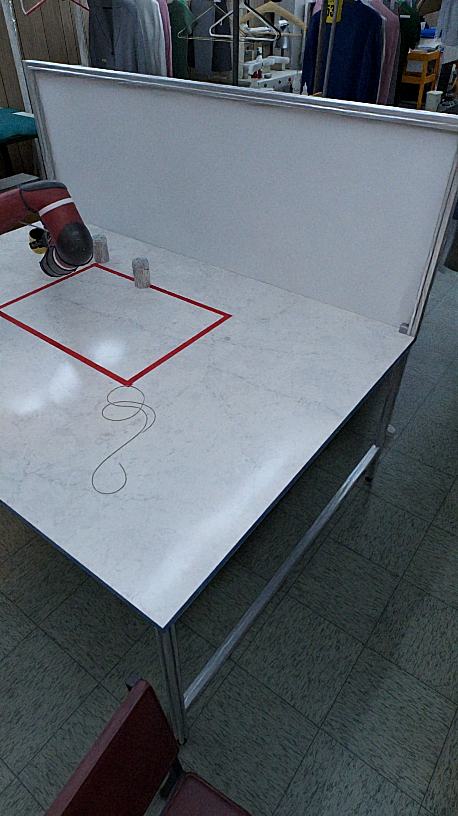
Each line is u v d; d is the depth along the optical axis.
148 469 1.281
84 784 0.723
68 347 1.696
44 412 1.446
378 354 1.668
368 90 3.495
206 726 1.502
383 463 2.308
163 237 2.265
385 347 1.699
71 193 2.490
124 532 1.137
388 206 1.596
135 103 1.978
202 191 2.003
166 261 2.201
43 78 2.205
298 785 1.394
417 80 7.716
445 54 7.853
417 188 1.517
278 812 1.349
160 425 1.405
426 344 3.047
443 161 1.438
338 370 1.601
